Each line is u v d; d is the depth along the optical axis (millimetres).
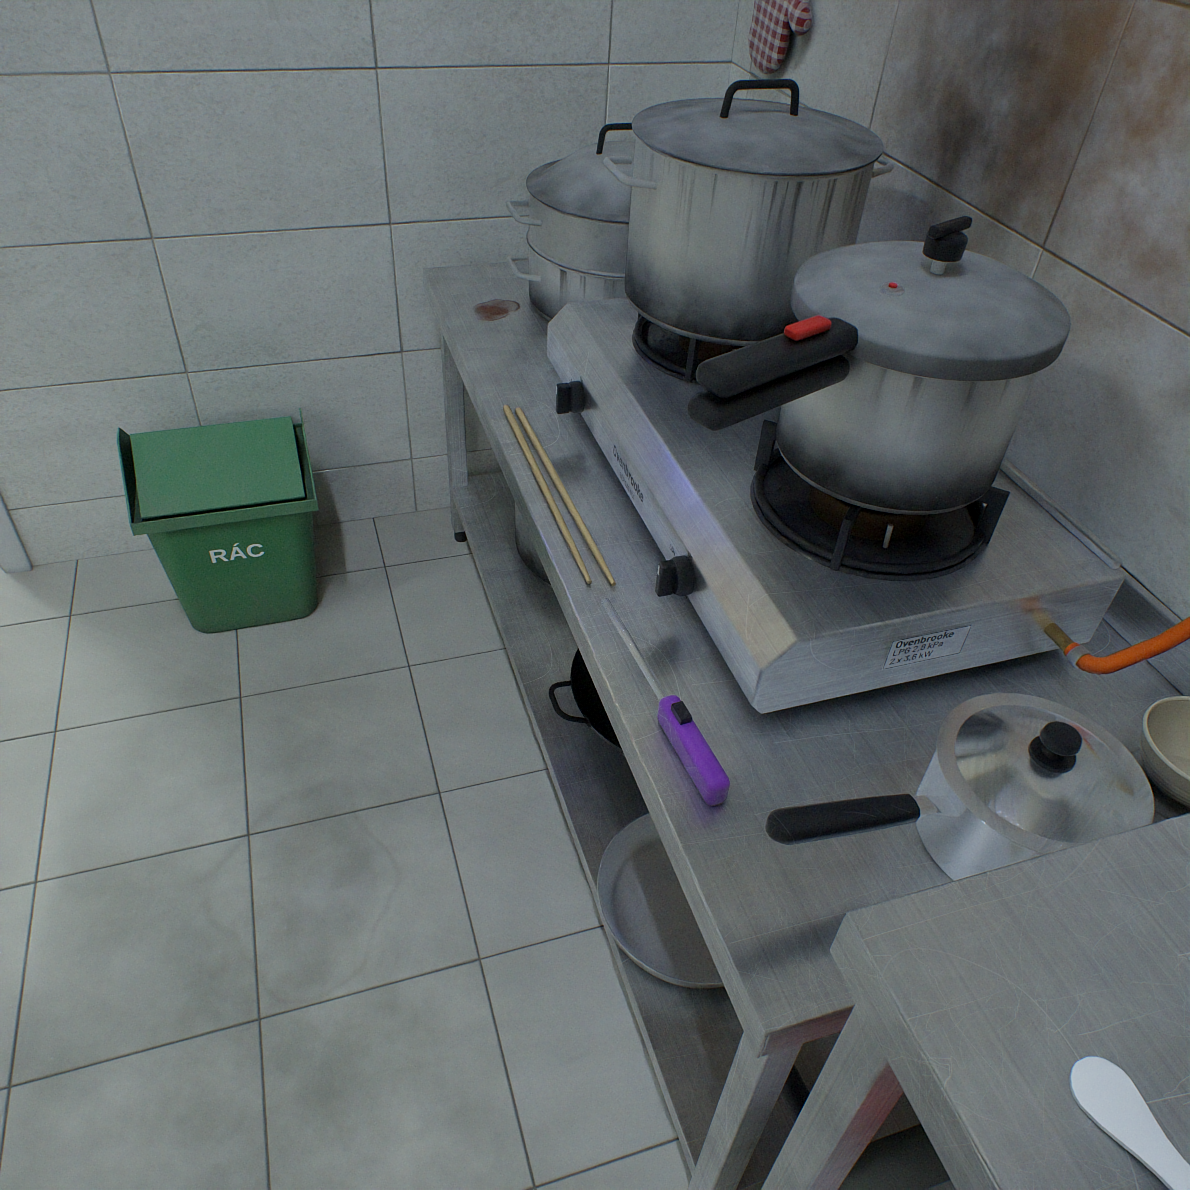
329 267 1728
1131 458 1023
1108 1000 465
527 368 1432
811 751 897
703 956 1210
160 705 1673
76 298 1629
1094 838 727
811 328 756
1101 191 1003
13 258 1560
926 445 830
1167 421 972
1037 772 752
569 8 1575
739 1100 843
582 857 1327
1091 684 985
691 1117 1068
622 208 1400
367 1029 1270
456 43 1557
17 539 1869
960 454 840
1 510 1819
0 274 1569
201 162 1554
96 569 1935
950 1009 457
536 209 1465
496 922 1396
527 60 1607
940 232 798
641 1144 1182
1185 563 980
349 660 1781
